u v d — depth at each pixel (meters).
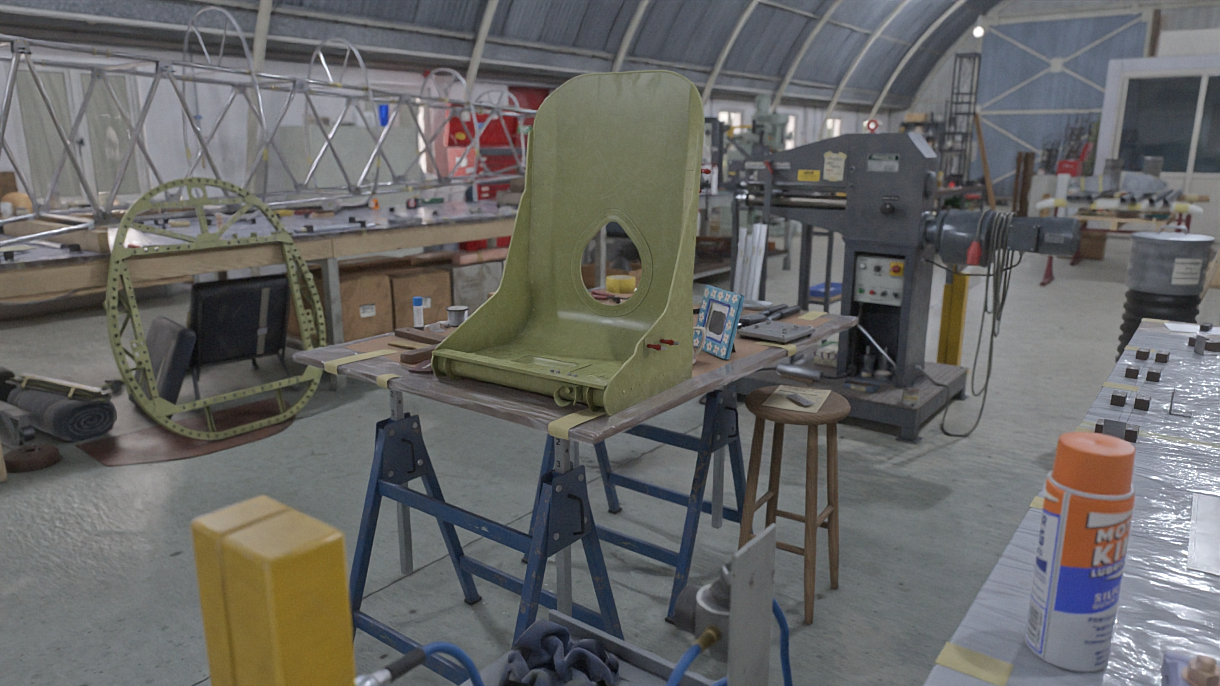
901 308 3.832
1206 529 1.196
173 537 2.751
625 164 1.830
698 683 1.123
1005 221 3.519
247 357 4.306
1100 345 5.417
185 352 3.879
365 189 7.750
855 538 2.758
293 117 7.766
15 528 2.812
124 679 2.024
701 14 11.404
